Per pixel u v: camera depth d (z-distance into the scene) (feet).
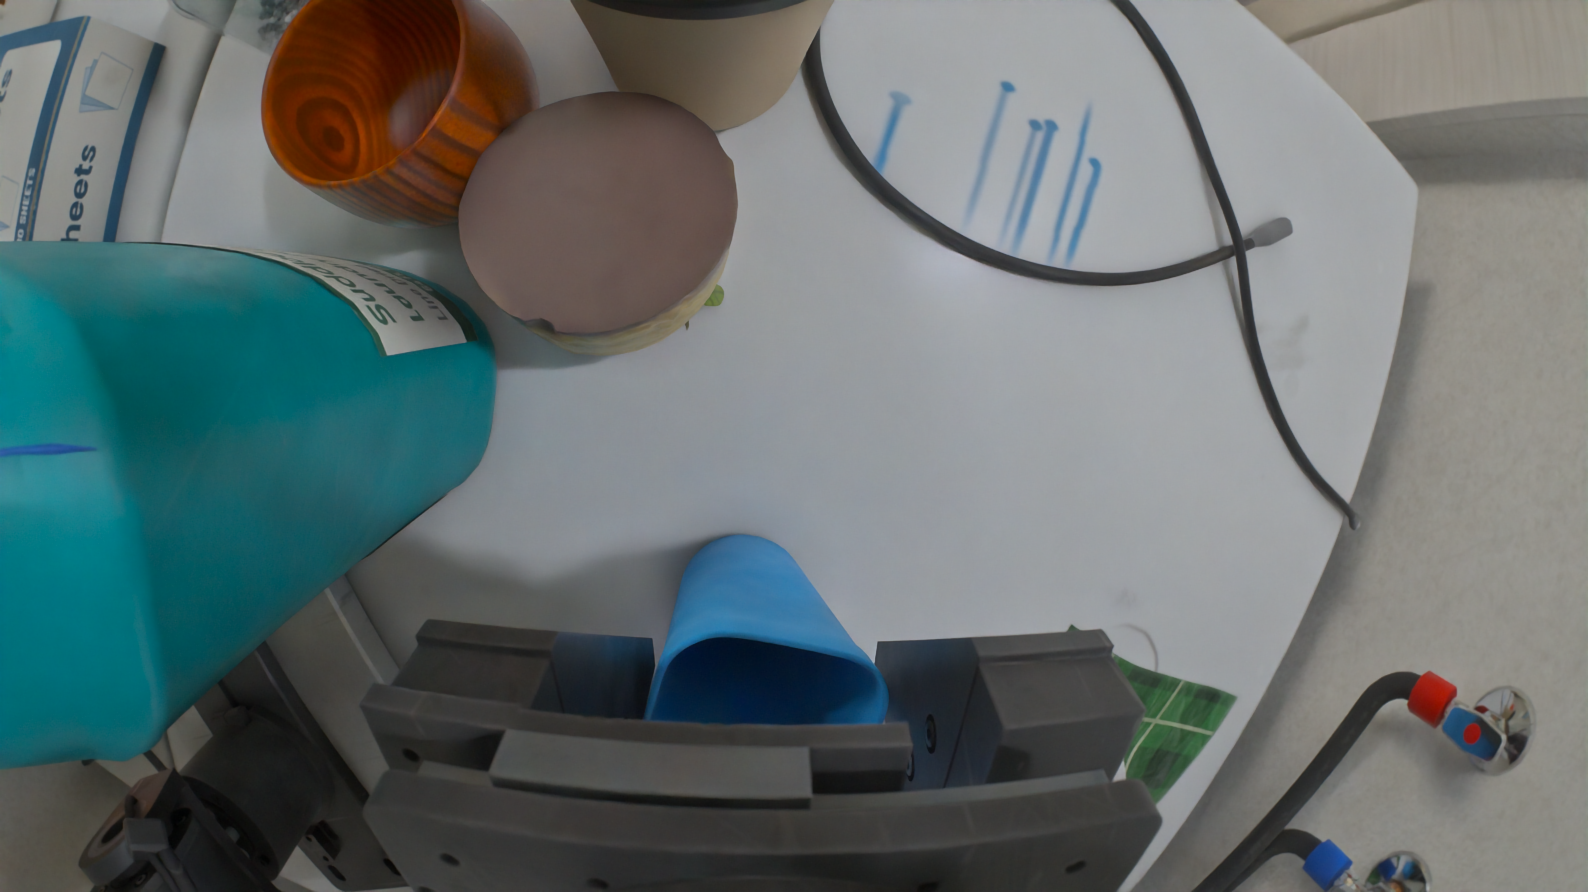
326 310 0.393
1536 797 0.438
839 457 0.813
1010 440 0.837
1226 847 1.154
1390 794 0.788
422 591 0.787
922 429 0.818
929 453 0.827
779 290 0.757
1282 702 1.182
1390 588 0.977
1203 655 0.987
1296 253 0.831
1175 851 1.304
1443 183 0.914
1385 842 0.743
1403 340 1.054
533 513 0.782
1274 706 1.202
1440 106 0.776
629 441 0.777
